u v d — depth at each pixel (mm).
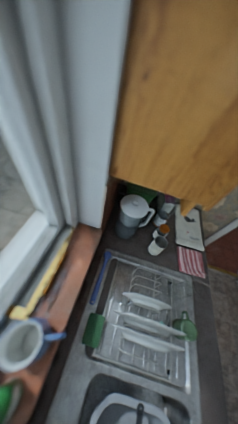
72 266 567
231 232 2371
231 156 349
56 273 524
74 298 511
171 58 258
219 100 283
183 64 260
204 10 220
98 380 669
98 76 274
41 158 339
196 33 235
